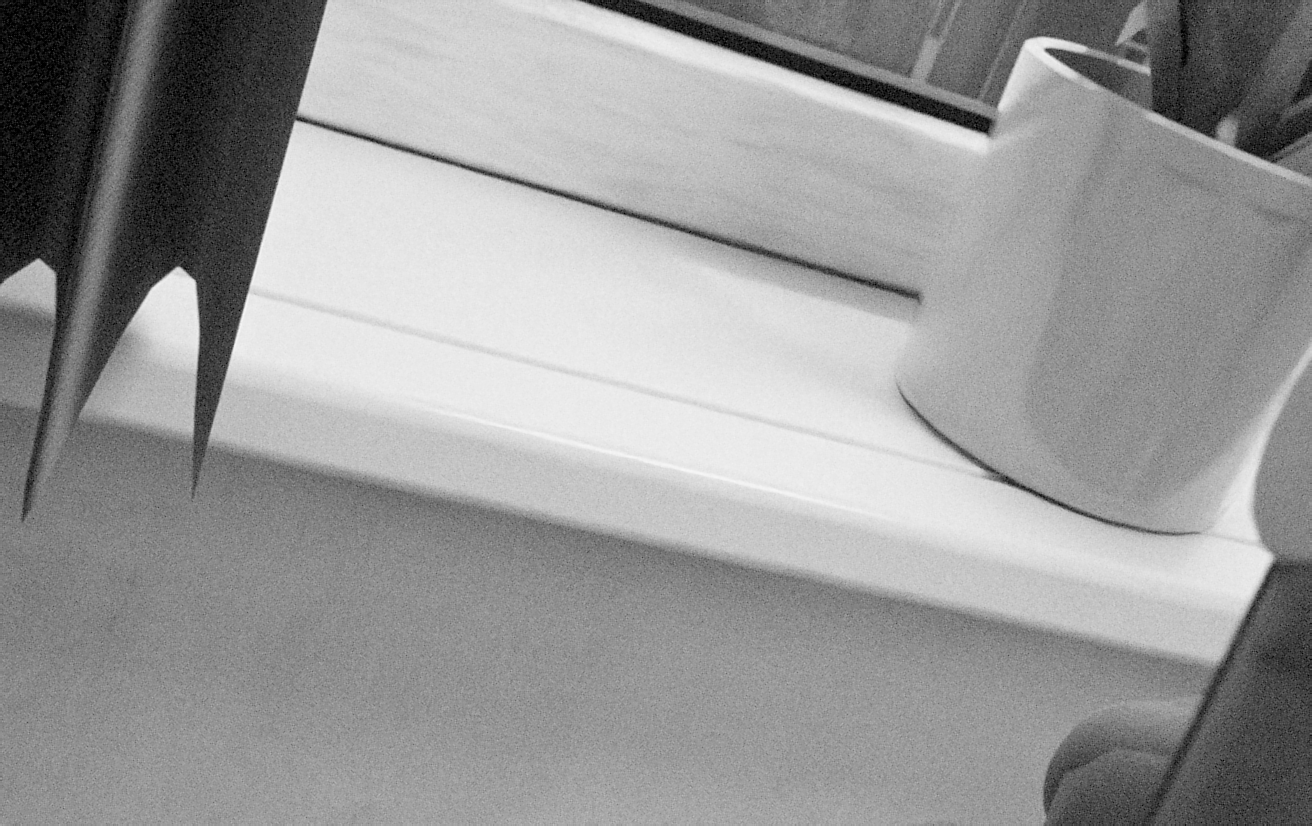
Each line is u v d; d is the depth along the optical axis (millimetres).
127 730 411
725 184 509
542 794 446
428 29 470
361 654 413
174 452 377
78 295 221
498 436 345
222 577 395
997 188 417
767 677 440
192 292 347
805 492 370
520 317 401
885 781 466
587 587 416
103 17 285
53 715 405
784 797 462
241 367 328
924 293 454
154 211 284
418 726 427
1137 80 468
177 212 308
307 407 333
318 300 366
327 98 474
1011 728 465
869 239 528
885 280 536
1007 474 418
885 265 533
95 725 409
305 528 393
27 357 317
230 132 306
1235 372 398
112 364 321
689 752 448
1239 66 396
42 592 388
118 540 385
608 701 434
